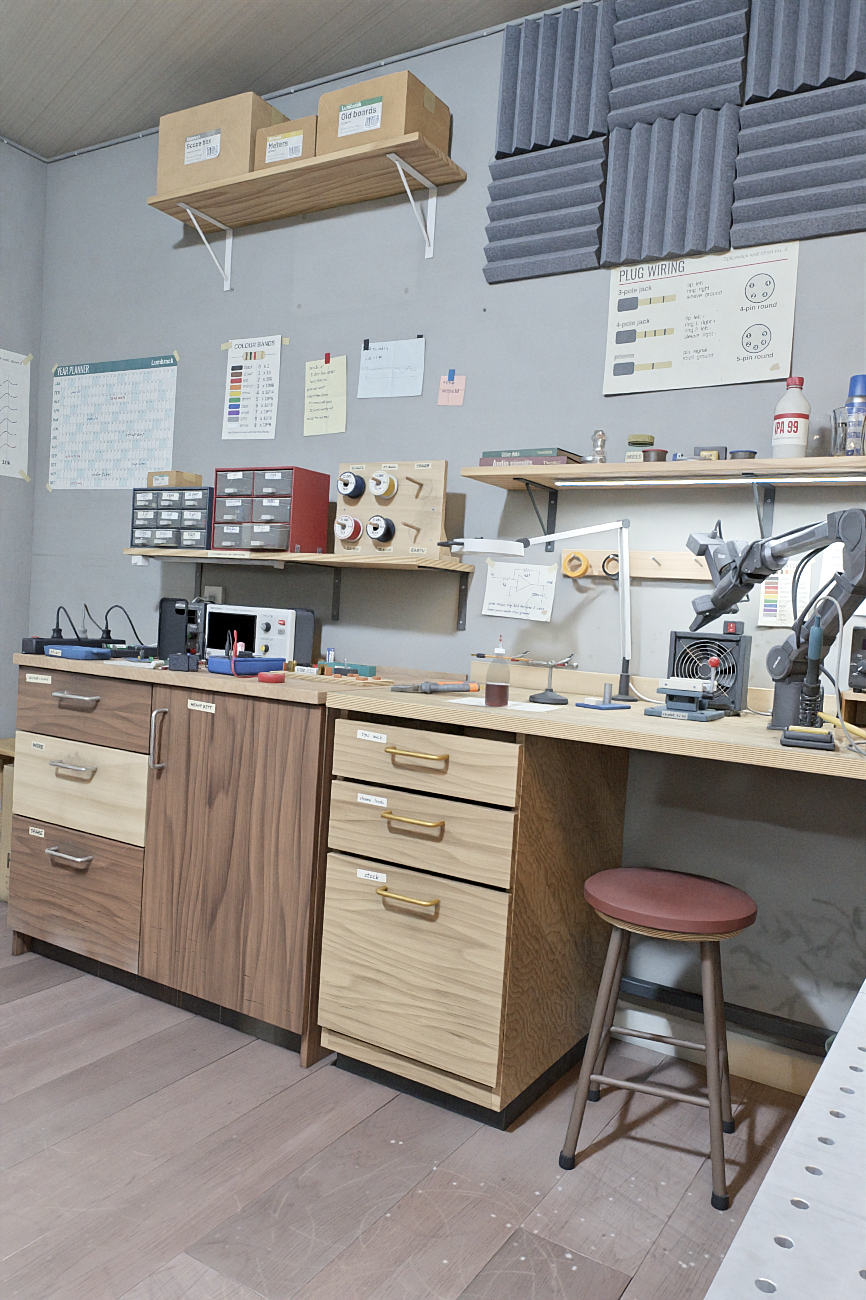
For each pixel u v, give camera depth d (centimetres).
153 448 307.9
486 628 244.9
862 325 198.2
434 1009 183.1
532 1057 189.1
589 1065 172.4
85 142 319.9
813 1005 204.4
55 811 241.5
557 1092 199.1
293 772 200.9
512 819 174.0
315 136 246.0
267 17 244.9
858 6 194.6
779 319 206.5
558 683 231.5
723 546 195.4
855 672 173.8
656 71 217.9
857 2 195.1
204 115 264.0
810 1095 41.6
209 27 250.8
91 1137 172.4
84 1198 155.3
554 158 230.5
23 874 248.4
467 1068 179.4
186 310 299.8
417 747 184.6
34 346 335.3
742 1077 211.1
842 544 200.3
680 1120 191.2
